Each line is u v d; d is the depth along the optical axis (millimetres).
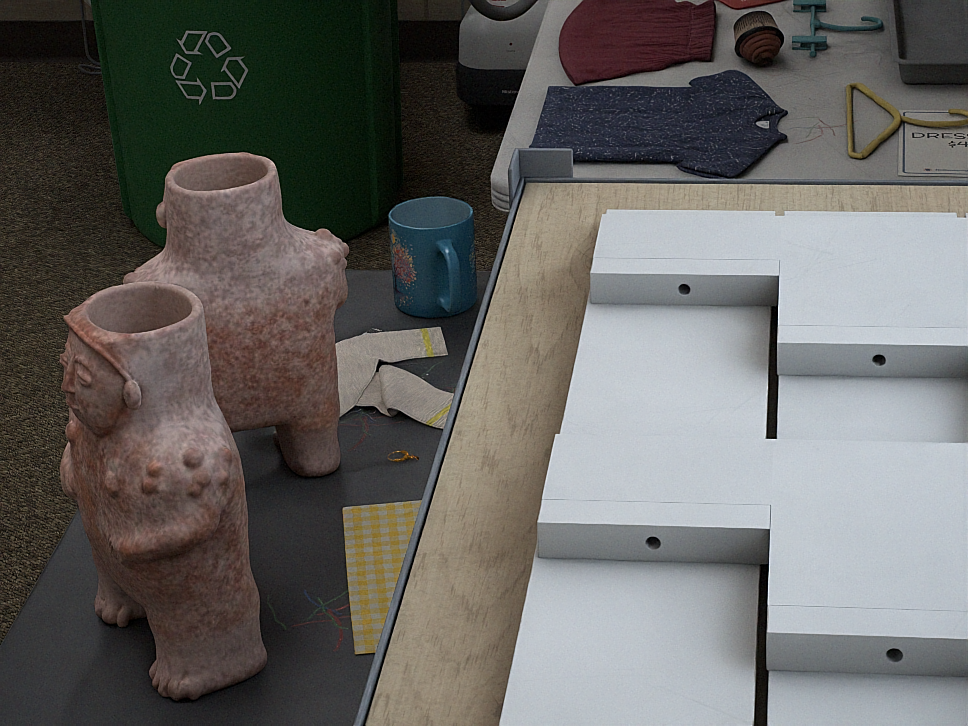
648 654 933
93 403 1715
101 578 1873
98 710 1774
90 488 1775
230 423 2028
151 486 1706
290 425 2054
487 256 4340
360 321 2378
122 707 1776
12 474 3657
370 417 2187
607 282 1227
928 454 1034
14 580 3369
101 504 1762
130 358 1702
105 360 1701
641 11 3227
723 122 2824
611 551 998
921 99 2887
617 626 953
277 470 2102
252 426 2038
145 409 1720
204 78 4195
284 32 4166
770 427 1126
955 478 1014
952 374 1138
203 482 1705
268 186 1960
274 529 2007
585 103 2906
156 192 4370
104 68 4400
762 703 920
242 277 1977
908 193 1382
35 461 3693
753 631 945
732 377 1150
